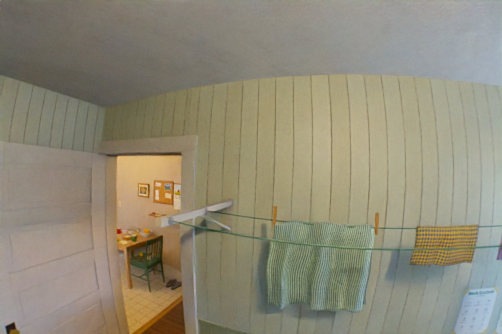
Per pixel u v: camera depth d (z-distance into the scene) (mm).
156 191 3277
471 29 371
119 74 882
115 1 421
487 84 607
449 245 446
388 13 436
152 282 2870
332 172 858
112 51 674
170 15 521
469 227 437
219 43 692
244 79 1004
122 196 3584
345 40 610
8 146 650
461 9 324
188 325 1021
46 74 741
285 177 922
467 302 578
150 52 722
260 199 952
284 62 815
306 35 617
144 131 1215
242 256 962
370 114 815
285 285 603
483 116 619
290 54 749
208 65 861
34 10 355
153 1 451
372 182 799
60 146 1047
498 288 525
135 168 3493
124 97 1206
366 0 411
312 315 831
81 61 702
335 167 855
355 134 834
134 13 487
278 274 610
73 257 1020
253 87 997
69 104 1084
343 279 554
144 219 3360
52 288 827
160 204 3250
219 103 1051
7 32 394
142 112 1235
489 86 603
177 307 2322
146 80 983
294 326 852
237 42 686
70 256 998
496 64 464
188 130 1102
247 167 981
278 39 656
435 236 470
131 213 3479
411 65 666
